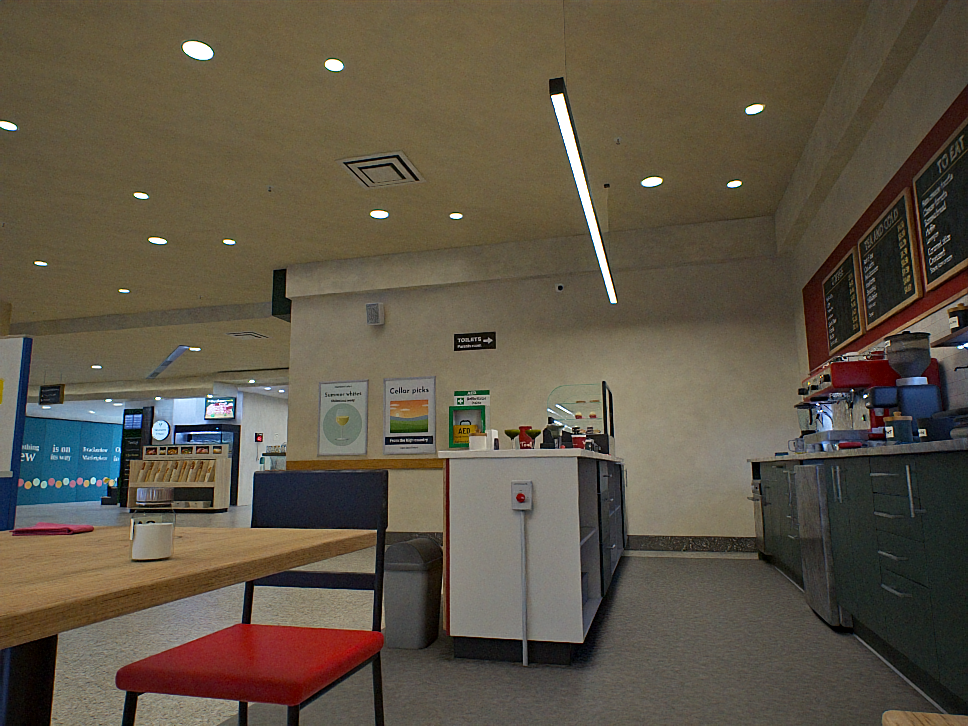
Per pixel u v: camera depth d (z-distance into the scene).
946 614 2.004
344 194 6.083
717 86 4.421
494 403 7.324
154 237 7.137
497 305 7.486
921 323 3.496
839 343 4.949
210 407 16.824
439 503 7.318
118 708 2.354
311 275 8.021
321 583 1.580
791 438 6.481
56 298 9.578
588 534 3.307
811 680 2.576
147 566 0.723
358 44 3.943
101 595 0.577
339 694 2.475
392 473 7.516
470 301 7.579
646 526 6.712
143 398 16.042
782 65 4.197
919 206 3.374
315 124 4.848
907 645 2.344
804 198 5.382
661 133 5.035
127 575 0.661
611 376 7.031
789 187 5.918
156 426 16.226
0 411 3.598
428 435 7.458
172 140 5.059
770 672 2.681
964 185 2.888
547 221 6.804
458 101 4.566
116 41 3.891
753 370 6.666
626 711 2.270
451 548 2.995
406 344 7.708
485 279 7.421
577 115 4.765
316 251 7.654
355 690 2.518
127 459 16.384
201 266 8.164
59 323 10.888
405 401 7.592
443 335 7.604
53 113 4.661
